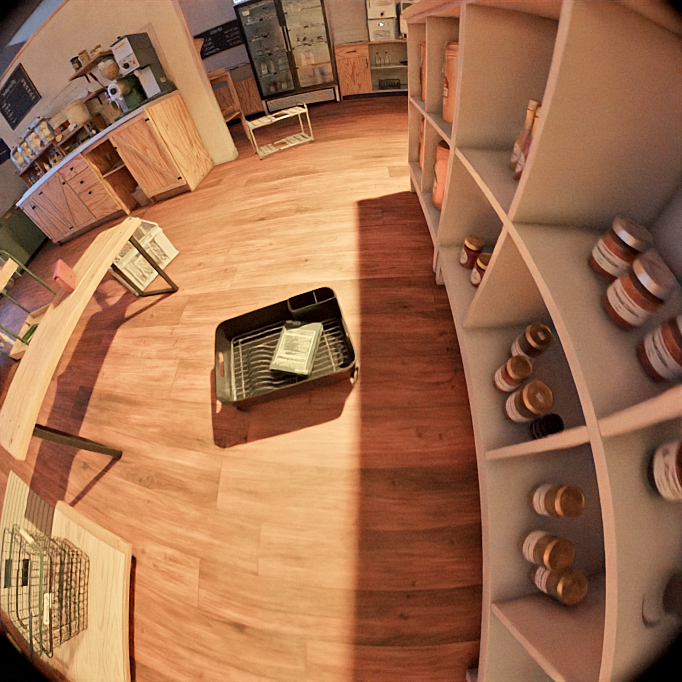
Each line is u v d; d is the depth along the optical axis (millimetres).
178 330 1107
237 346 911
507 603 306
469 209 735
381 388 839
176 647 391
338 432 781
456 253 851
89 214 2032
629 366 217
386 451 729
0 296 2220
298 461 745
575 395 532
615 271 260
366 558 565
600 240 274
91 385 1011
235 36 2515
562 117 211
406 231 1239
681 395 101
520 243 356
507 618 257
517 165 424
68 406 959
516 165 459
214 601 504
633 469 159
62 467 770
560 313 274
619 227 229
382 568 544
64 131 1382
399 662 369
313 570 559
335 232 1305
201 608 487
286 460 751
